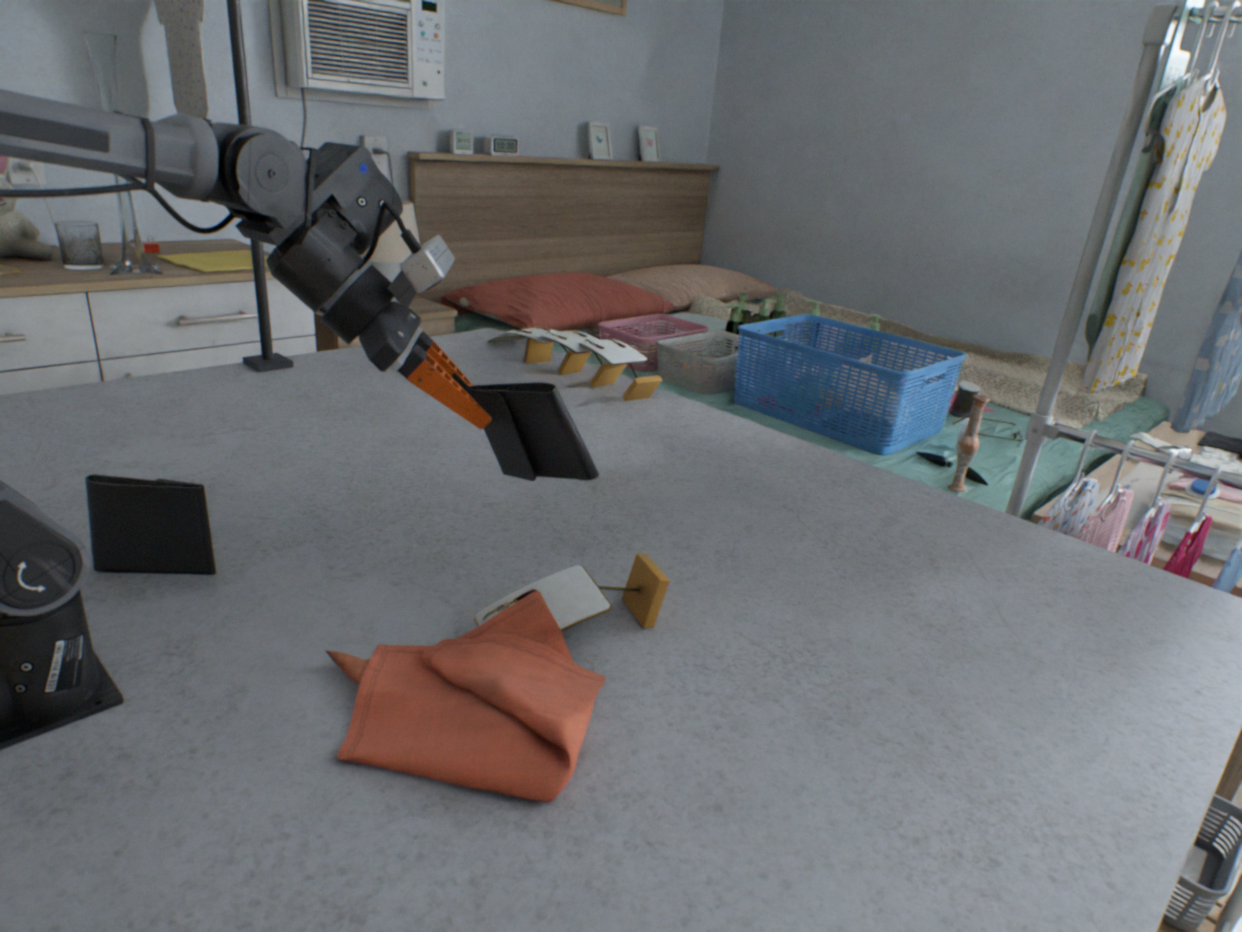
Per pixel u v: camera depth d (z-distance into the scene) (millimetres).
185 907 451
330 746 571
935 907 489
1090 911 495
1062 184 2588
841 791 570
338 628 699
